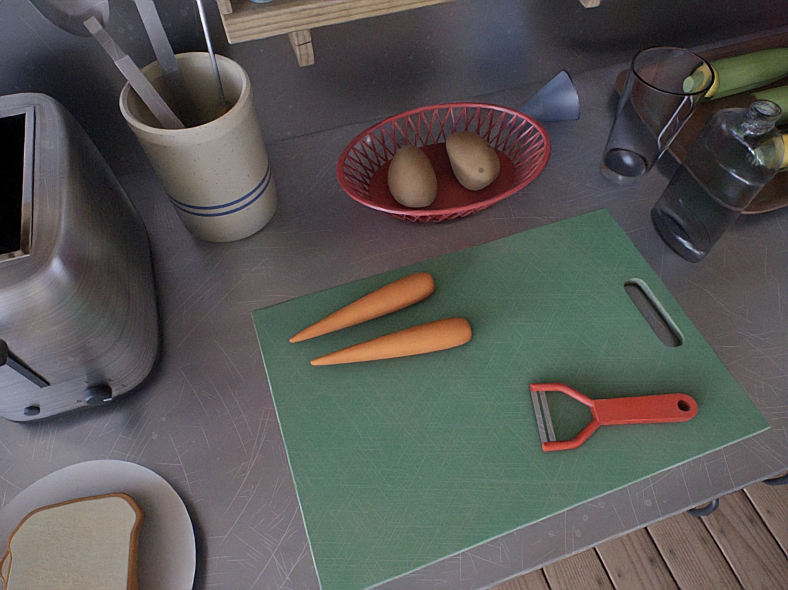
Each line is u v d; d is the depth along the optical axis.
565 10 0.717
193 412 0.533
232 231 0.631
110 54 0.519
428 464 0.493
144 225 0.640
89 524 0.448
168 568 0.450
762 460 0.506
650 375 0.539
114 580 0.424
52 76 0.574
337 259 0.633
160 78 0.569
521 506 0.473
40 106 0.492
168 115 0.561
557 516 0.480
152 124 0.582
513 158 0.710
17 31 0.529
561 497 0.477
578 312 0.579
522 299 0.588
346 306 0.561
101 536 0.443
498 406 0.523
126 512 0.454
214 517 0.481
